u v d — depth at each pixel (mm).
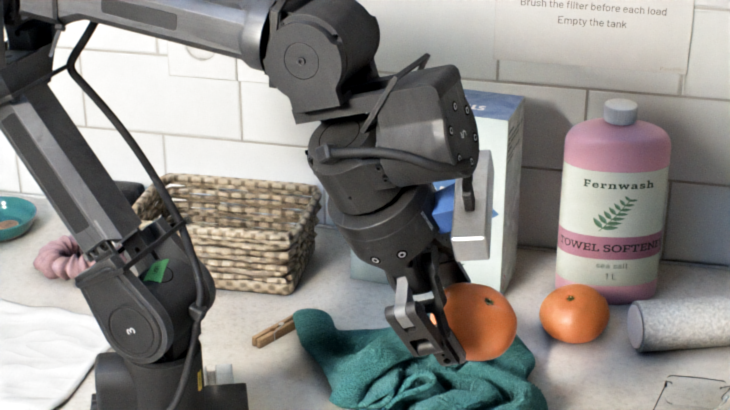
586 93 1427
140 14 917
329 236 1542
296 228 1381
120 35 1523
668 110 1414
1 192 1645
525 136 1464
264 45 933
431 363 1221
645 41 1385
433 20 1431
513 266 1448
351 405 1202
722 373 1273
